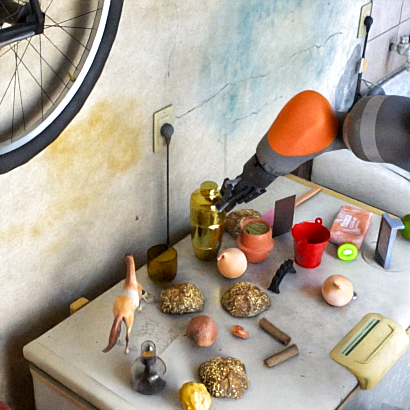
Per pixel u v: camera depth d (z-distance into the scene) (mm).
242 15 2304
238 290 1994
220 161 2498
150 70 2063
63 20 1762
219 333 1922
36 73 1755
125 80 1999
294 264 2162
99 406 1749
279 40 2516
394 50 3168
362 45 3003
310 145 1722
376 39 3055
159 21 2021
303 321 1969
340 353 1869
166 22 2045
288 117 1719
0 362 2010
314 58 2741
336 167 2551
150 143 2176
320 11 2656
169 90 2158
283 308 2008
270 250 2213
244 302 1976
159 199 2307
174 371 1811
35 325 2067
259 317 1976
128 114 2057
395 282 2111
